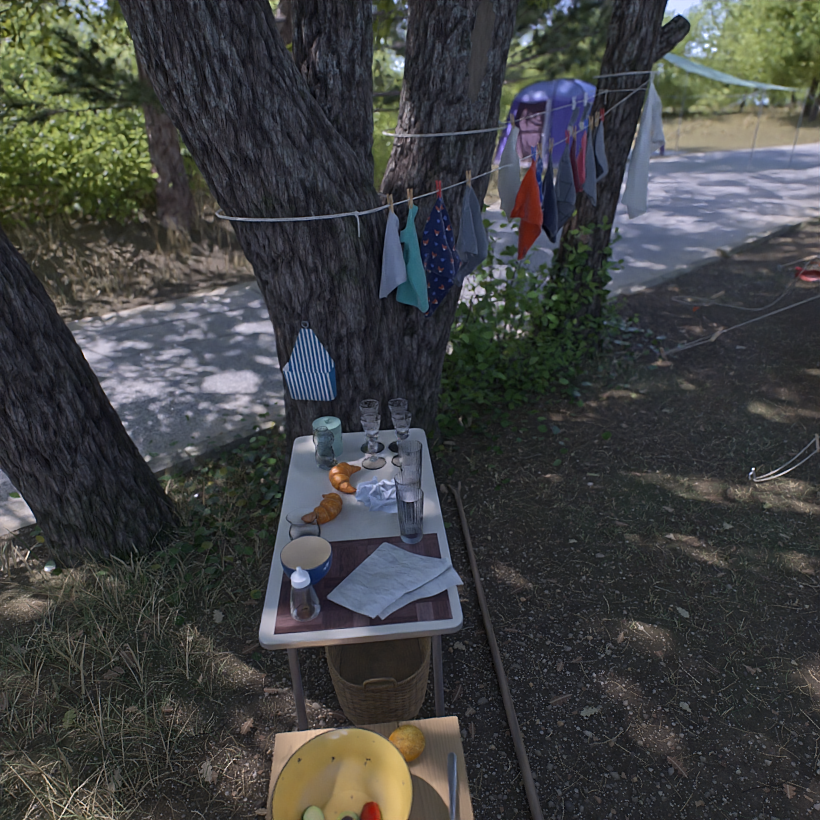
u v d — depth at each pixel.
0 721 1.672
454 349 3.566
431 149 2.605
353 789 1.157
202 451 3.216
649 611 2.211
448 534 2.644
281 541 1.589
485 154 2.727
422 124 2.593
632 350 4.420
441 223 2.343
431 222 2.335
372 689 1.711
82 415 2.235
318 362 2.246
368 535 1.598
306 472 1.881
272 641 1.294
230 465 3.214
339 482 1.759
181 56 1.756
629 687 1.935
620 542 2.554
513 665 2.020
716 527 2.617
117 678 1.883
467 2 2.407
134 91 5.494
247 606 2.288
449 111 2.546
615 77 3.688
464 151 2.639
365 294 2.217
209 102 1.823
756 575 2.352
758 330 4.690
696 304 5.289
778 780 1.659
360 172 2.164
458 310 3.601
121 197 7.181
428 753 1.222
